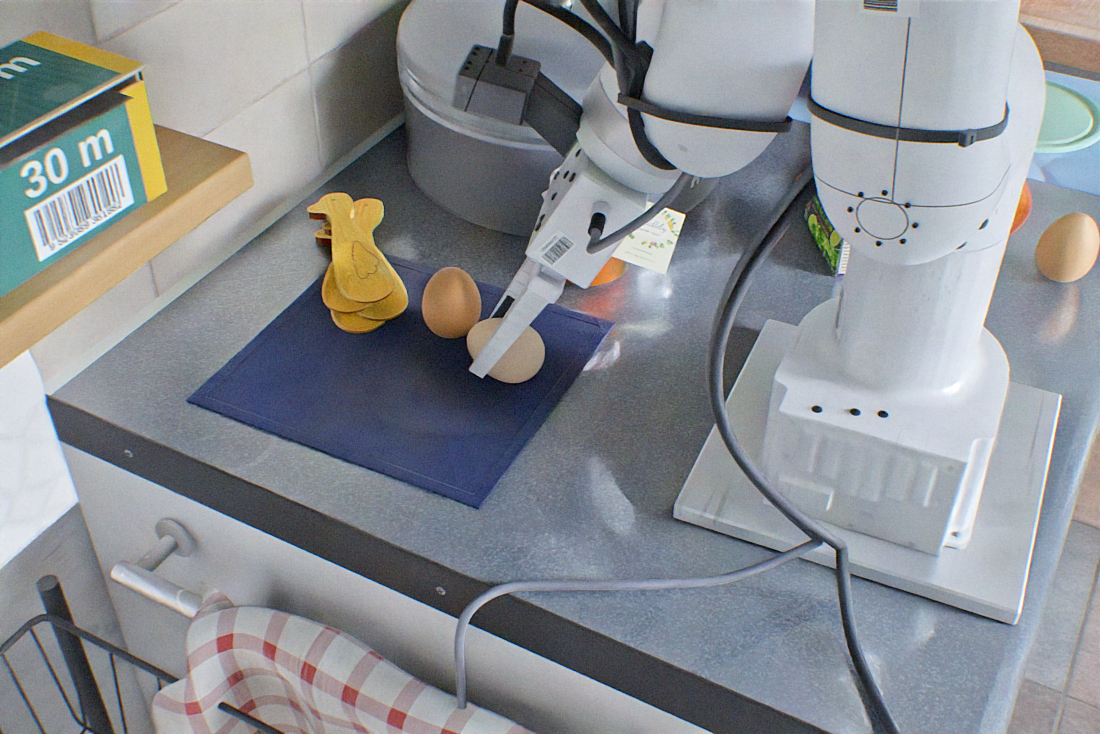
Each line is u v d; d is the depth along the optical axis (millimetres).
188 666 781
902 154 515
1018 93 575
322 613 827
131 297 884
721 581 710
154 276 900
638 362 866
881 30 488
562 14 673
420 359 863
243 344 878
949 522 697
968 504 714
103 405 827
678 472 784
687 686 672
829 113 524
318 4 969
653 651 678
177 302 914
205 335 885
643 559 729
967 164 514
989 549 720
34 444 598
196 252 932
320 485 773
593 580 709
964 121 501
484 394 836
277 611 793
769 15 581
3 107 476
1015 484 761
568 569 722
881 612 700
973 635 688
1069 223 910
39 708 948
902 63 491
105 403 829
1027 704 1734
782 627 692
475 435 805
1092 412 833
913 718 647
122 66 503
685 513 746
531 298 756
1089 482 2068
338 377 848
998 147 518
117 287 868
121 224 524
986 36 479
